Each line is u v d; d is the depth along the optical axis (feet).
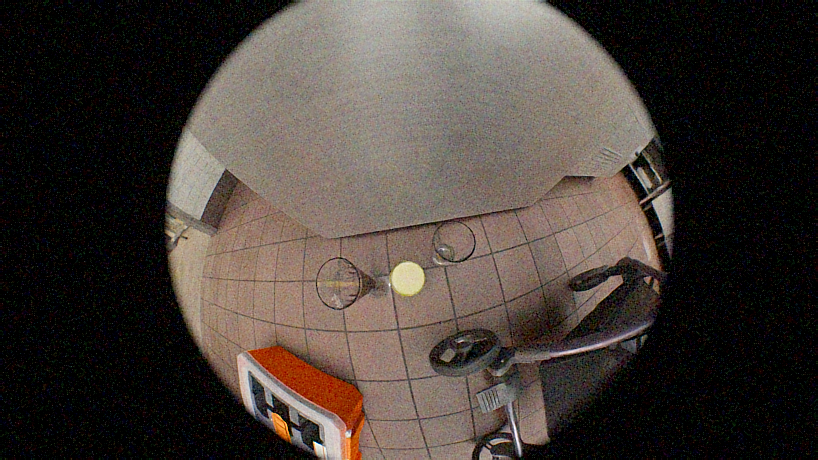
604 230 1.357
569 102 0.313
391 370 0.862
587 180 1.858
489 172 0.760
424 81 0.308
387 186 0.742
